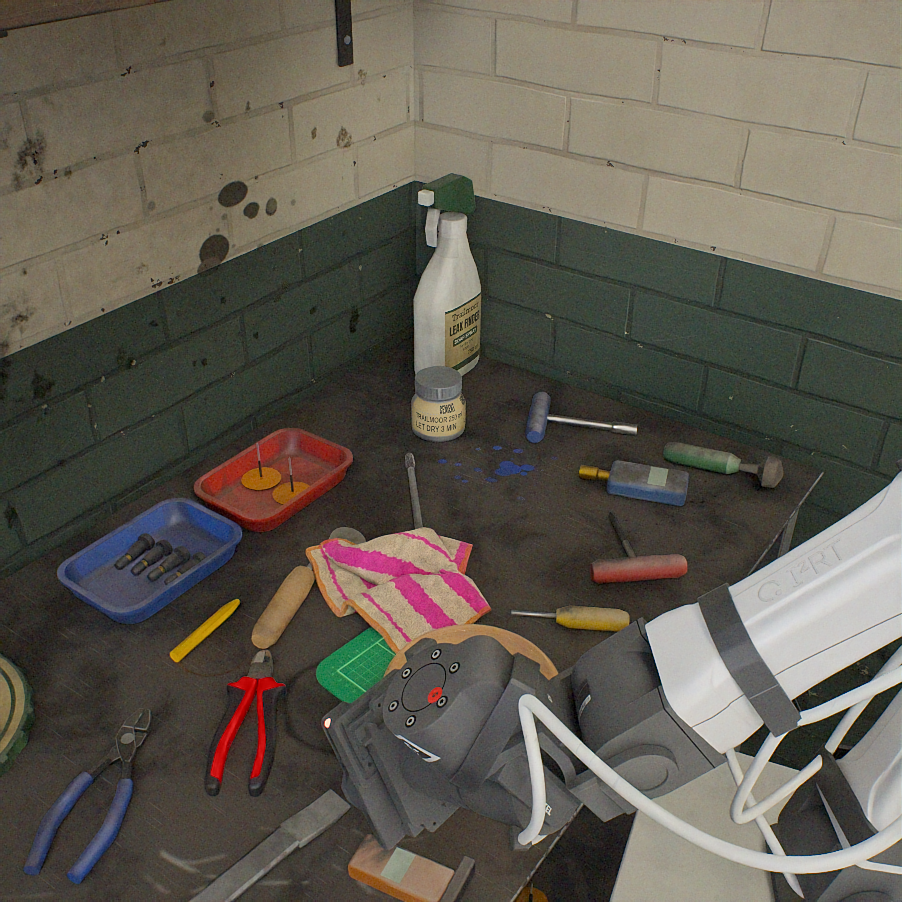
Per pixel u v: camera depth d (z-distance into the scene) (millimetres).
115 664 940
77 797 807
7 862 767
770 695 508
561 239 1322
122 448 1140
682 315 1267
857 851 400
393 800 634
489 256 1404
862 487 1228
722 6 1071
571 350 1394
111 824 780
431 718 518
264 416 1324
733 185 1152
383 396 1355
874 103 1027
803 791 646
